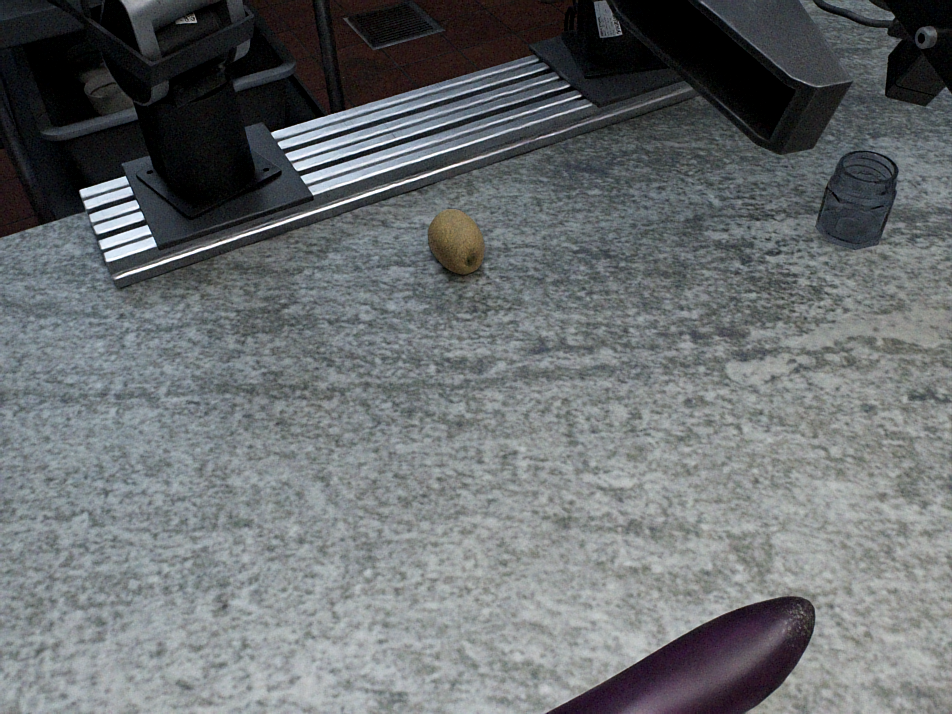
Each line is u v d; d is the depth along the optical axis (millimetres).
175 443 630
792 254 746
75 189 1512
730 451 611
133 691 508
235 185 757
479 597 542
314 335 699
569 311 708
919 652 510
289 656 520
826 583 541
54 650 527
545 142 858
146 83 658
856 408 633
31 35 1199
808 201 794
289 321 710
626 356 673
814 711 489
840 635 518
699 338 684
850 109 893
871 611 528
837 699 493
